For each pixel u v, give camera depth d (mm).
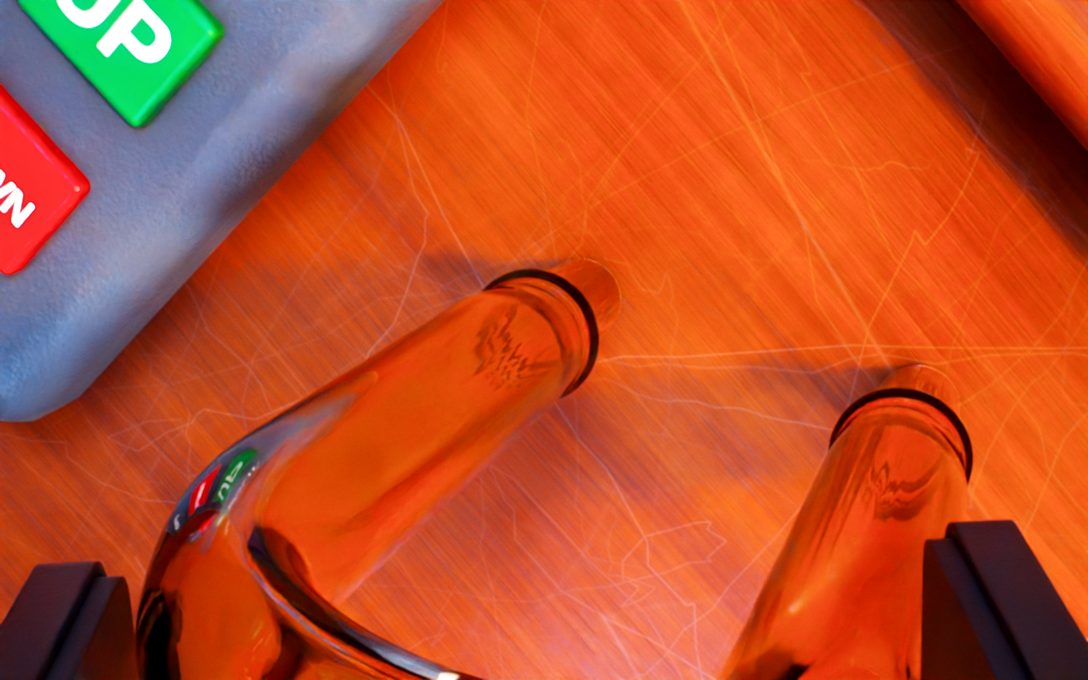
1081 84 234
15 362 287
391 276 294
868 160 269
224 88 267
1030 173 263
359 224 293
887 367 275
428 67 285
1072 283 264
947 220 267
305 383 302
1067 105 236
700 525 288
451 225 289
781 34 268
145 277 281
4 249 279
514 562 299
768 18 268
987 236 266
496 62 281
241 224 299
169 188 273
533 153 283
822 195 272
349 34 262
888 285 272
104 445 316
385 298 295
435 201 289
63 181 273
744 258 277
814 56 268
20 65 275
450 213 289
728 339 281
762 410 282
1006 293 267
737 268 278
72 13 267
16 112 274
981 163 264
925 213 268
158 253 279
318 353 300
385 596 307
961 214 267
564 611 298
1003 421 272
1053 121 260
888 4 263
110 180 275
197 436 310
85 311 282
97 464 317
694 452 286
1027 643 134
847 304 274
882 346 274
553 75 279
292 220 297
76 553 322
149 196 274
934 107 265
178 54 264
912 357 273
